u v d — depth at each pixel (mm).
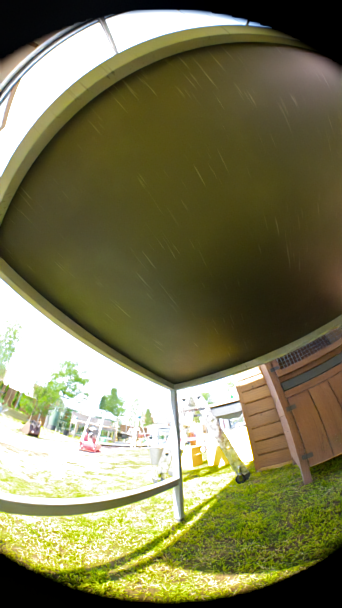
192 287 344
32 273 296
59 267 293
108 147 154
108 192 205
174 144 158
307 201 196
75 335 410
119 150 160
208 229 256
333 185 156
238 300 374
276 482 402
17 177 141
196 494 495
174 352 532
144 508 359
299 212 214
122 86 82
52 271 298
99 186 196
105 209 225
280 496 257
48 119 86
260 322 439
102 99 95
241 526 155
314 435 392
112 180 192
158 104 111
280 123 108
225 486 541
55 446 1832
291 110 82
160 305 379
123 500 209
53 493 297
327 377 530
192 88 89
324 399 468
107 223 242
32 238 239
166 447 908
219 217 240
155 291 350
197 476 851
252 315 415
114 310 387
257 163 168
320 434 375
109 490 511
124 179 193
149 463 1536
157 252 286
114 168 179
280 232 249
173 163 179
